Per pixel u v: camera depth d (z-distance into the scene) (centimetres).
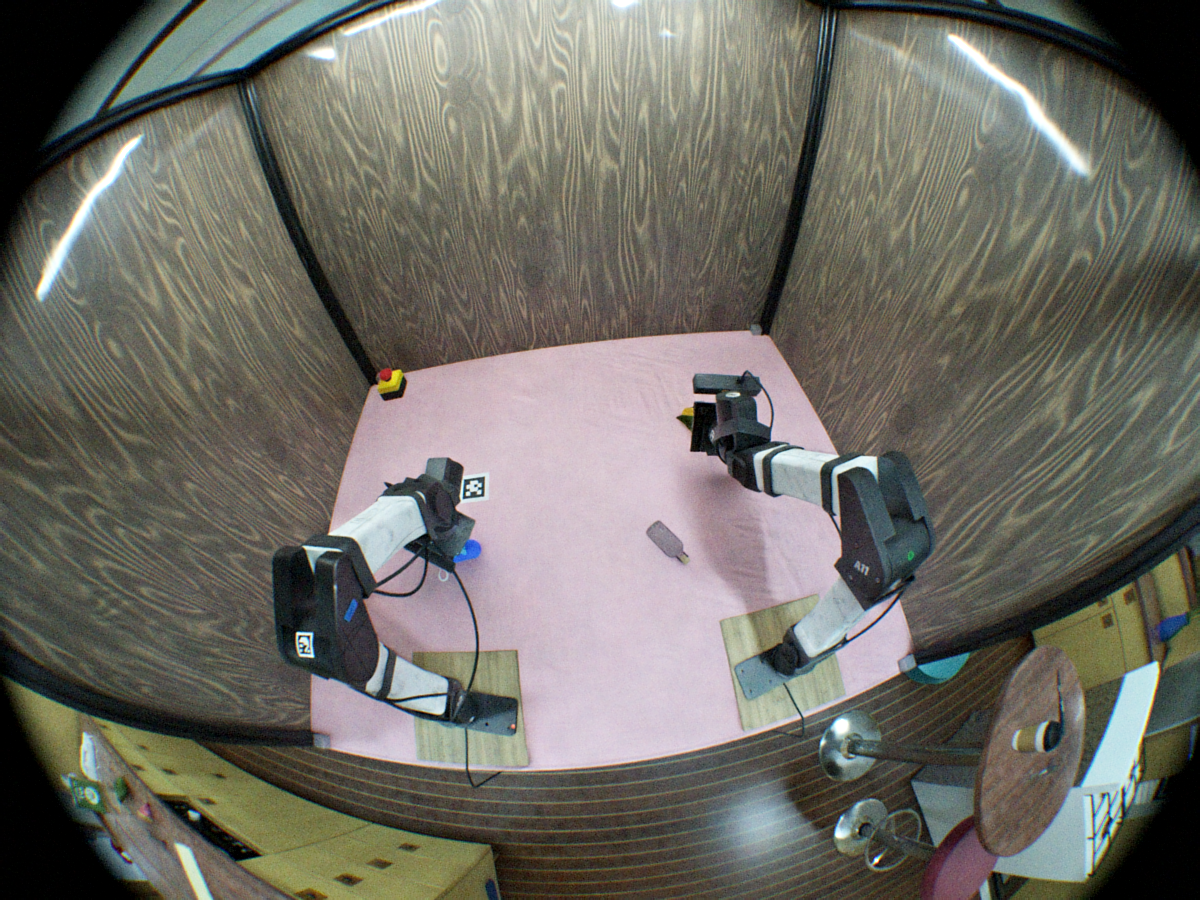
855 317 68.1
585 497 79.0
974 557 42.2
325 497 74.4
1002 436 36.1
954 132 26.2
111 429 17.9
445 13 30.8
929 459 53.2
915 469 57.2
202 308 35.3
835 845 76.0
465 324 95.2
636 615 64.7
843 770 96.0
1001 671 102.1
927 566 54.0
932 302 45.8
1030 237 22.4
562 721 53.7
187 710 20.9
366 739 48.3
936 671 63.0
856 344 69.9
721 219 79.6
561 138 59.7
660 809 96.6
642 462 83.7
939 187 34.9
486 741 49.9
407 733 50.3
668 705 55.1
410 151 54.3
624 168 67.2
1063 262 18.4
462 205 68.1
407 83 41.5
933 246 41.5
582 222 77.3
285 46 20.8
